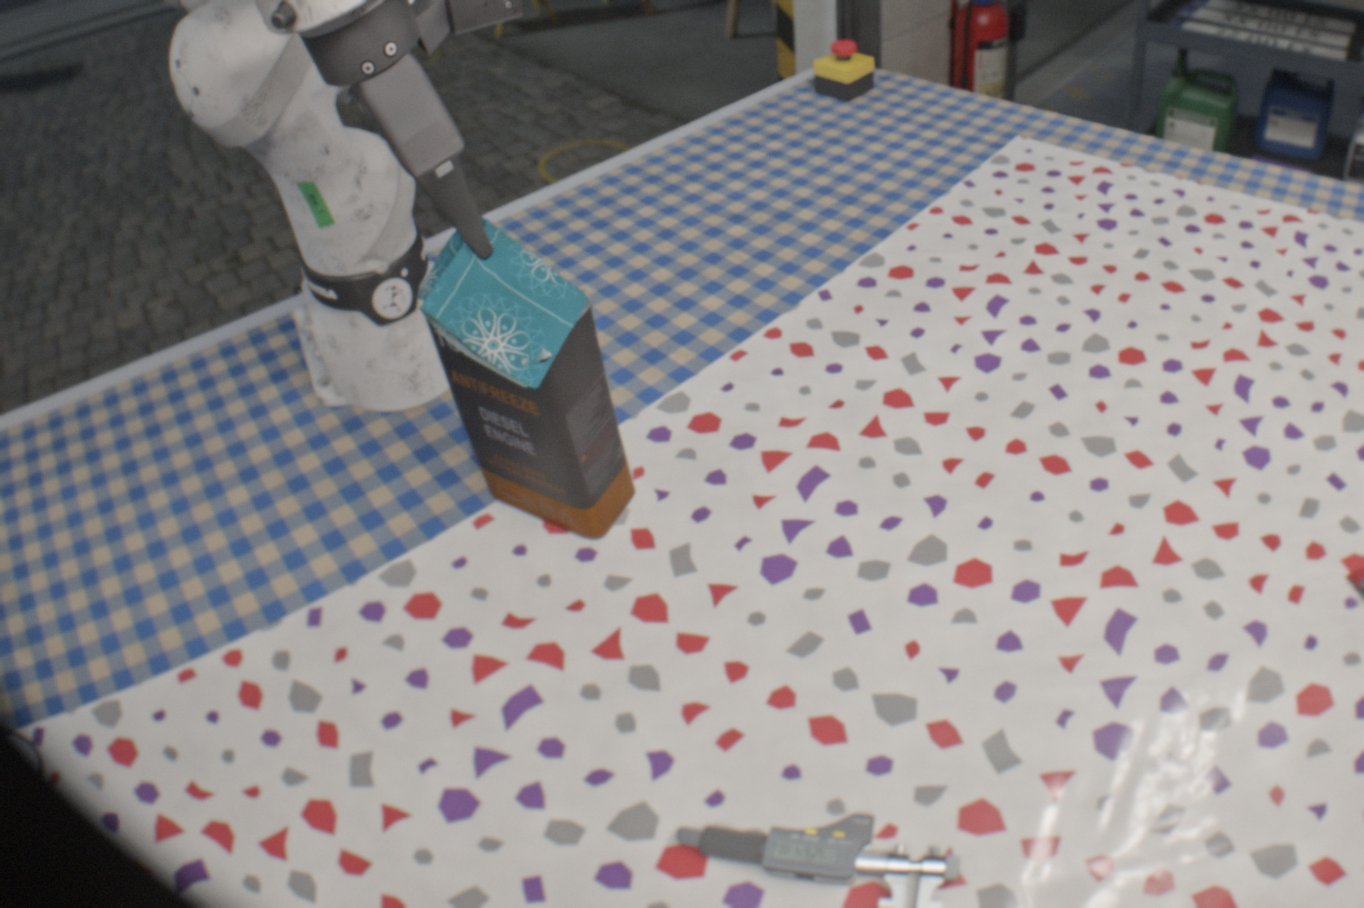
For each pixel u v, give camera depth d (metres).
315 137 0.533
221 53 0.459
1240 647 0.381
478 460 0.515
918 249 0.889
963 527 0.520
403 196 0.626
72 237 1.931
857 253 0.886
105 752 0.191
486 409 0.485
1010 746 0.340
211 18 0.467
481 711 0.344
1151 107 3.098
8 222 1.911
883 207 0.980
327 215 0.562
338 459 0.537
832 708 0.375
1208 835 0.251
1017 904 0.231
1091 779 0.308
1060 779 0.312
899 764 0.333
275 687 0.312
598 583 0.463
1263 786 0.274
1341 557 0.431
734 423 0.633
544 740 0.332
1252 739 0.309
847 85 1.273
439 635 0.395
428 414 0.610
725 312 0.784
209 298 1.799
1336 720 0.303
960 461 0.586
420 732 0.316
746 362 0.710
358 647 0.367
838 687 0.391
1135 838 0.261
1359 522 0.457
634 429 0.620
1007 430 0.617
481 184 2.581
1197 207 0.937
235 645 0.332
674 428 0.624
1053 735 0.344
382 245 0.596
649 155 1.114
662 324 0.763
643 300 0.800
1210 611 0.416
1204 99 2.247
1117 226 0.912
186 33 0.457
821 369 0.701
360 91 0.363
